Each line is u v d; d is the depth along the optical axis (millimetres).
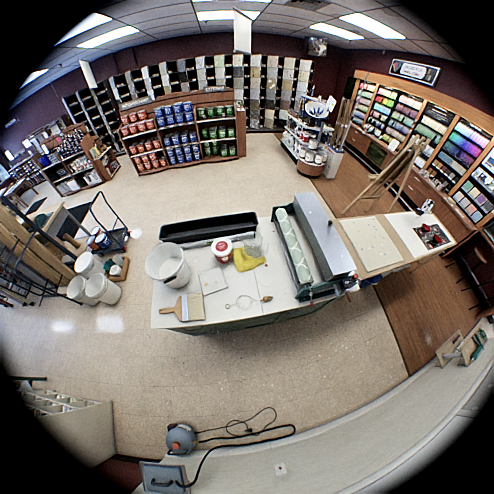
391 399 982
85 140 2367
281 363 1388
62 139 2177
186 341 1476
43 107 2272
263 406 1151
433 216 1451
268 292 912
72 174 2657
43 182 3761
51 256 1251
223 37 2714
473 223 1572
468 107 1075
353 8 937
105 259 1973
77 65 1887
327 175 3149
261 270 990
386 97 2555
